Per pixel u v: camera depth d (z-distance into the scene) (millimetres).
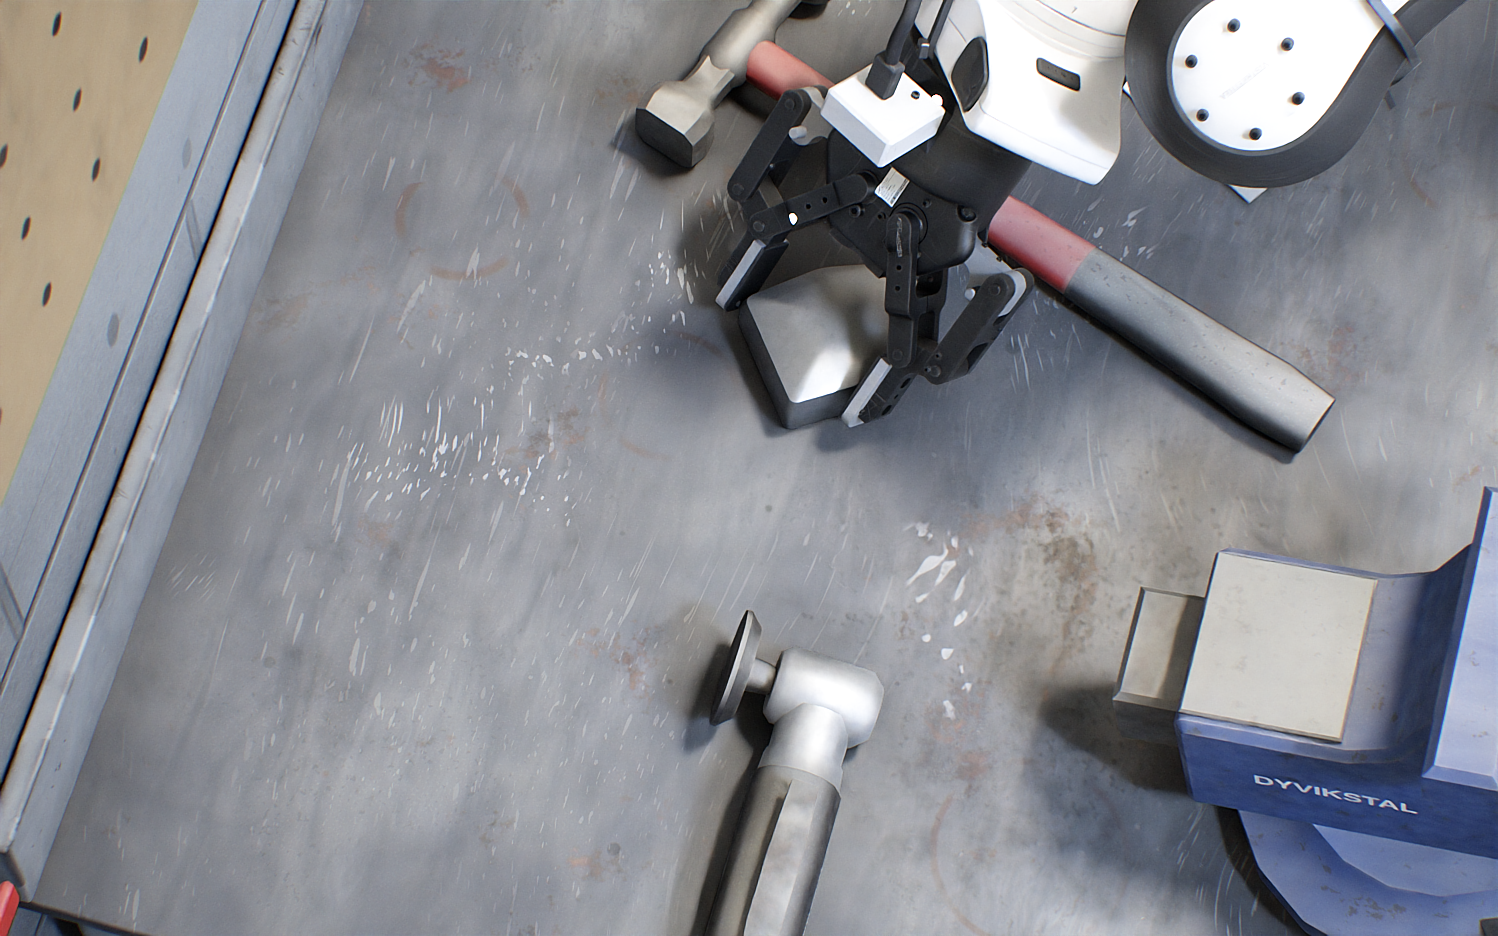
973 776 1603
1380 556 1650
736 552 1640
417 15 1742
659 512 1646
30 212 1253
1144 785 1604
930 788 1600
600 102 1727
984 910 1579
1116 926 1578
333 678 1610
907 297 1602
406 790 1591
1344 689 1485
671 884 1579
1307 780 1508
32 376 1308
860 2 1752
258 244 1659
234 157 1631
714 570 1636
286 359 1669
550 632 1622
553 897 1575
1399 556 1650
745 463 1657
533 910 1572
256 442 1653
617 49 1738
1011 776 1603
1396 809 1510
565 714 1607
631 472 1653
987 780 1602
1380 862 1543
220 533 1635
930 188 1570
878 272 1616
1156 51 1430
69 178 1288
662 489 1651
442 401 1664
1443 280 1705
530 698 1610
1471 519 1658
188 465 1638
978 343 1602
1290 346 1689
